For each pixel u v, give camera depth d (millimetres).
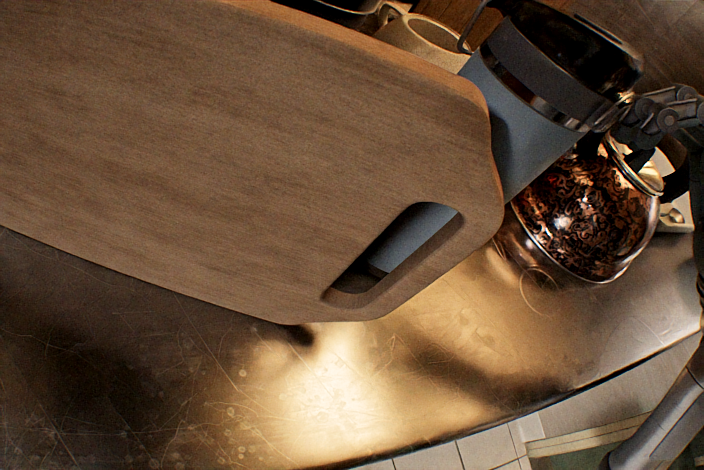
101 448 210
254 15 116
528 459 1283
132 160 178
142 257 252
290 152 165
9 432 186
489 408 332
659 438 334
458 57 478
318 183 178
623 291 497
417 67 131
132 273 274
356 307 271
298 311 283
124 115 155
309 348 306
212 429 248
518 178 245
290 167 172
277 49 126
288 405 277
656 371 925
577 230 435
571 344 408
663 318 510
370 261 339
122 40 124
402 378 320
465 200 175
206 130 159
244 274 250
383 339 332
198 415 249
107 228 230
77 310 250
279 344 299
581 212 426
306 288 255
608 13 775
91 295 260
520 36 187
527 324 398
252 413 264
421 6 573
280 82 137
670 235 657
